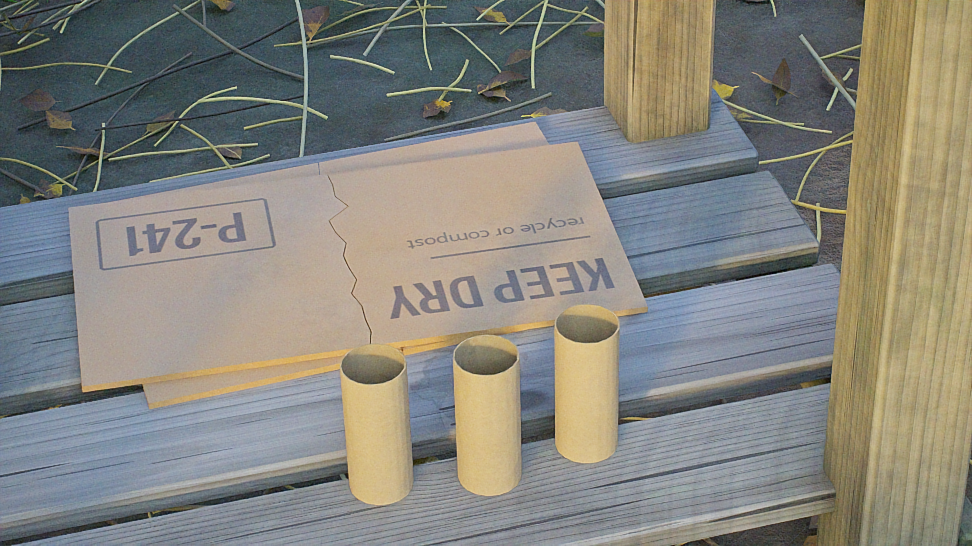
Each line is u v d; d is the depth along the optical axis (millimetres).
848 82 2296
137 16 2447
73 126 2265
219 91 2292
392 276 1582
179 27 2425
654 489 1406
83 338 1532
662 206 1662
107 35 2415
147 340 1529
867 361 1306
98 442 1457
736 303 1562
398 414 1364
